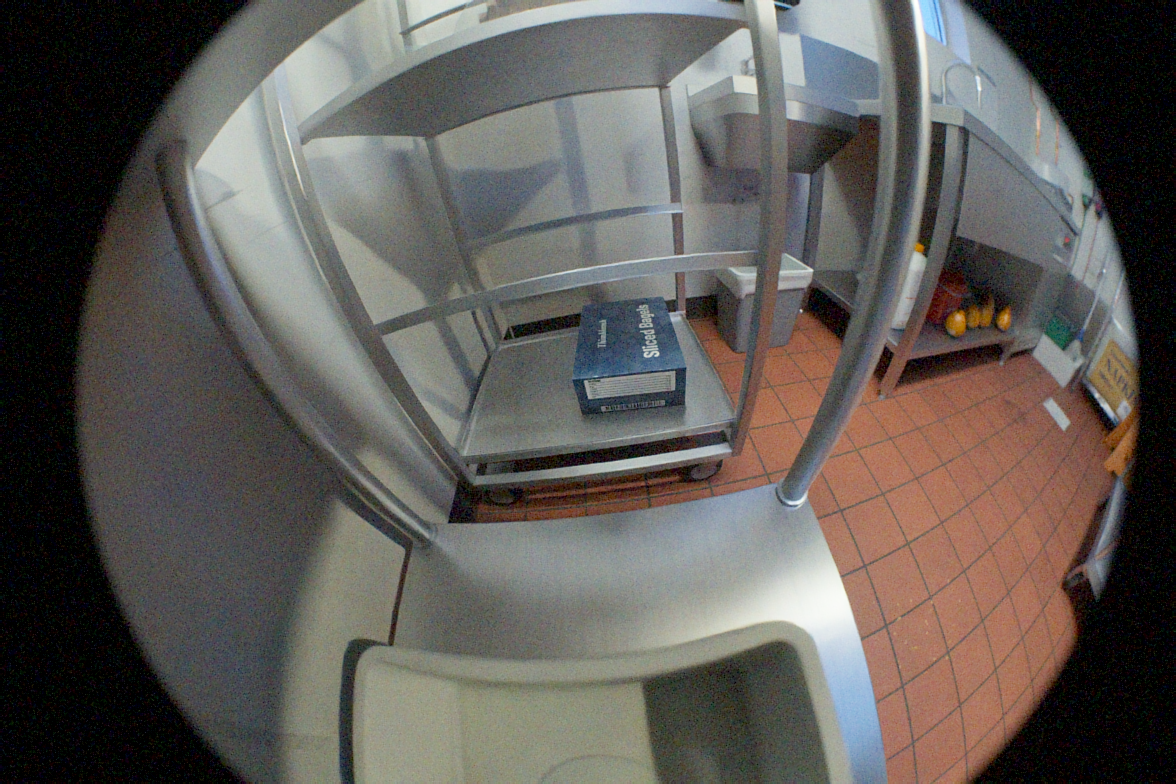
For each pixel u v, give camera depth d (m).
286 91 0.115
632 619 0.307
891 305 0.170
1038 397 0.507
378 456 0.436
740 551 0.347
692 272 1.129
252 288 0.203
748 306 0.907
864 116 0.562
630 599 0.327
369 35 0.236
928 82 0.052
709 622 0.289
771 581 0.308
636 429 0.609
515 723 0.195
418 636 0.295
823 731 0.087
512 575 0.365
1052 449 0.339
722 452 0.593
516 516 0.709
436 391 0.659
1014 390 0.597
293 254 0.265
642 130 0.770
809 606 0.270
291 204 0.240
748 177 0.870
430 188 0.644
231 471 0.165
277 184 0.204
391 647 0.164
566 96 0.480
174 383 0.101
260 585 0.157
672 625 0.294
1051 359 0.518
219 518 0.134
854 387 0.230
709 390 0.658
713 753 0.152
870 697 0.155
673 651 0.159
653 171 0.868
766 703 0.158
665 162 0.846
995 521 0.357
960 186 0.475
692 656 0.154
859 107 0.444
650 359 0.604
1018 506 0.332
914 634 0.301
